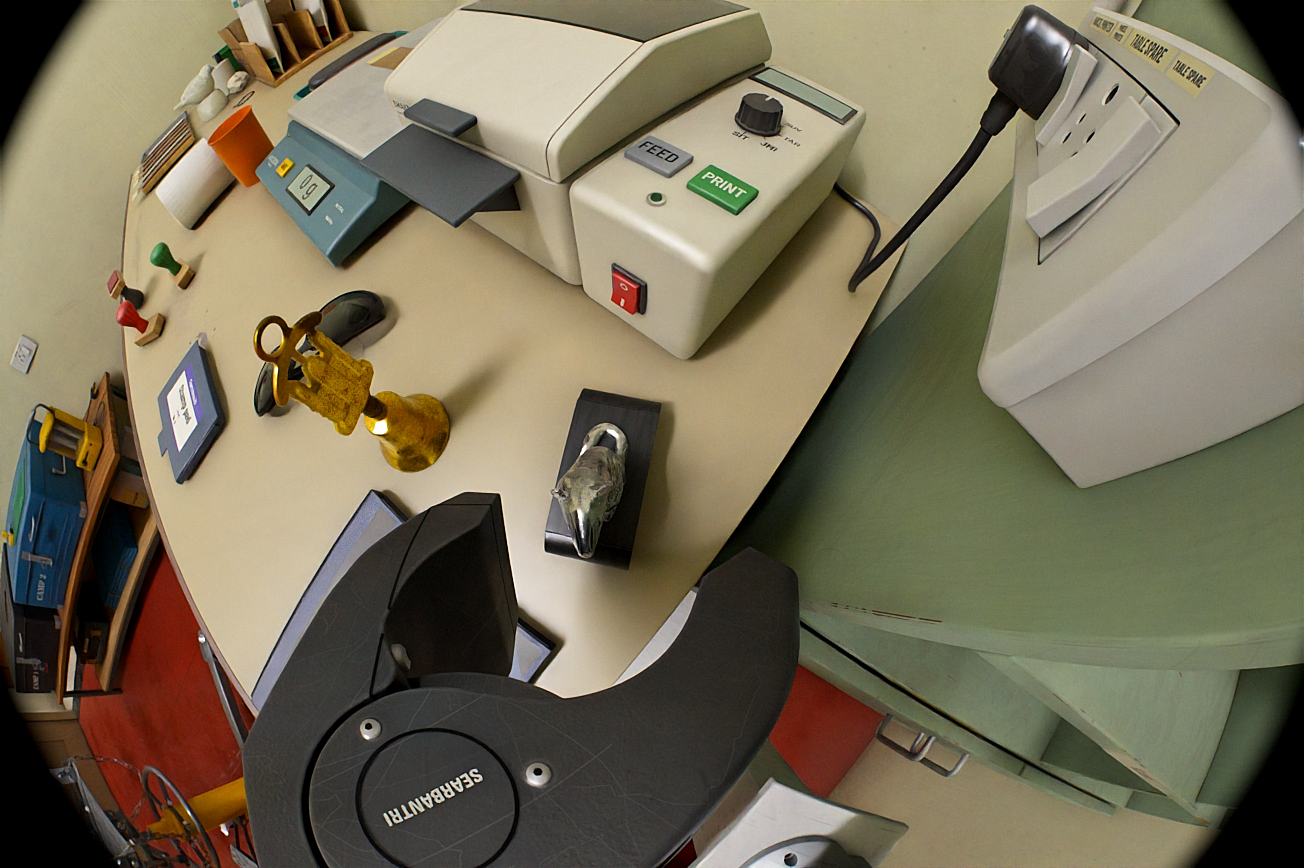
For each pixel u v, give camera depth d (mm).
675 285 200
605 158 201
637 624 223
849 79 269
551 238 241
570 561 233
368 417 210
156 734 519
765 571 102
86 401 550
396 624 70
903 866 415
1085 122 53
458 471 246
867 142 311
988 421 127
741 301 297
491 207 212
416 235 306
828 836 209
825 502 255
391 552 85
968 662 233
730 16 184
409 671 71
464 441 252
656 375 274
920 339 273
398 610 72
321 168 290
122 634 582
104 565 587
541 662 199
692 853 726
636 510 219
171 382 232
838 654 255
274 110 413
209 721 648
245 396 250
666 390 271
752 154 202
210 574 199
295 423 247
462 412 259
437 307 283
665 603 228
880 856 196
